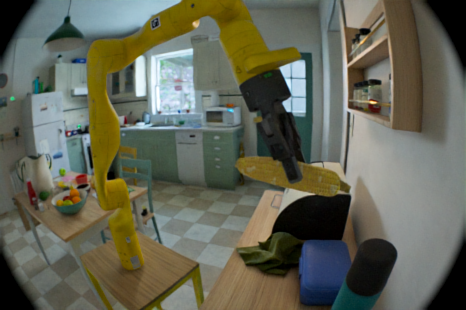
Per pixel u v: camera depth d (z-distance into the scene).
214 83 3.212
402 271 0.299
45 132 2.408
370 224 0.595
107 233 2.118
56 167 2.647
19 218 2.001
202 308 0.442
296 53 0.291
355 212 0.824
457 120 0.184
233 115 3.141
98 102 0.468
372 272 0.227
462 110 0.168
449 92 0.198
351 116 1.032
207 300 0.469
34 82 2.248
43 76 2.655
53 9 1.665
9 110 2.082
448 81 0.196
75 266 1.500
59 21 2.096
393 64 0.303
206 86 3.263
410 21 0.259
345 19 0.949
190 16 0.339
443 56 0.194
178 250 1.957
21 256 1.337
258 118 3.403
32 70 2.388
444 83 0.209
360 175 0.818
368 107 0.555
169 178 3.642
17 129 2.202
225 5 0.313
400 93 0.312
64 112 3.269
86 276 0.975
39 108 2.246
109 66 0.441
